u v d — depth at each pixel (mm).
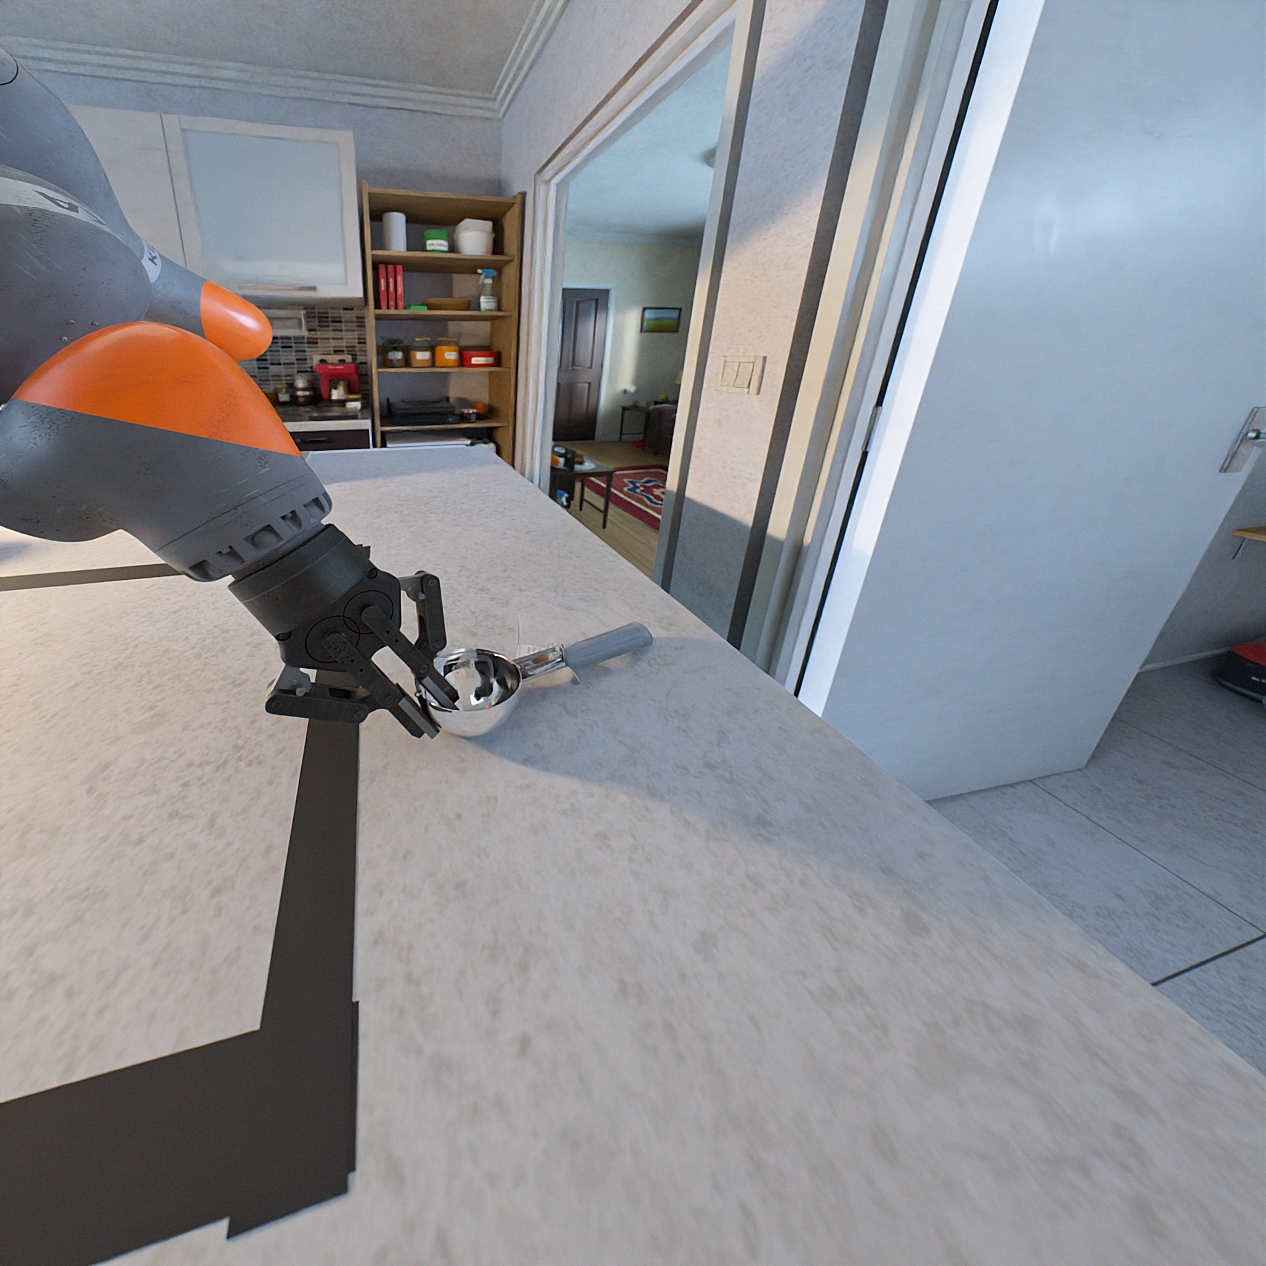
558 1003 150
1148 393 609
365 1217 113
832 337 550
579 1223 112
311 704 225
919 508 600
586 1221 112
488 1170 119
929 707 736
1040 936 167
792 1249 109
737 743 249
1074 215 507
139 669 309
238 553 214
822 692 690
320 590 225
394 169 1728
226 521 210
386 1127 126
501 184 1815
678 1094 131
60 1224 112
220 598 399
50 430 191
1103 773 877
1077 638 749
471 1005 149
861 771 232
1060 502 644
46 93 322
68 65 1436
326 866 190
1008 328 538
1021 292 525
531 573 442
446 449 1014
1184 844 750
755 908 175
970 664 720
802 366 619
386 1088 133
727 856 193
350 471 827
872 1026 144
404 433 1968
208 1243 109
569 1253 108
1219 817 794
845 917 172
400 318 1785
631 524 2157
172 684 295
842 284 535
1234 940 628
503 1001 150
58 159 345
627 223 3340
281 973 157
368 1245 109
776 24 600
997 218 491
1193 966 601
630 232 3590
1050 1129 125
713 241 729
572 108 1181
